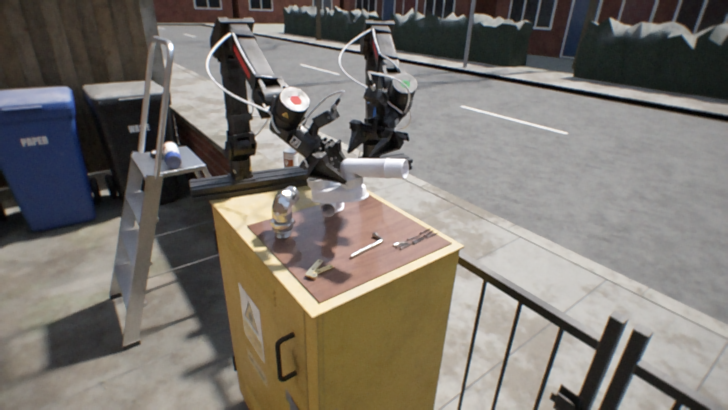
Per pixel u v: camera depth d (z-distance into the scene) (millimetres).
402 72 1031
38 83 2790
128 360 1747
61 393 1591
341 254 908
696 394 721
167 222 2836
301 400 952
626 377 801
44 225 2639
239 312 1244
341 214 1082
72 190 2640
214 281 2258
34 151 2430
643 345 759
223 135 2612
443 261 954
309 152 848
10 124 2309
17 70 2699
